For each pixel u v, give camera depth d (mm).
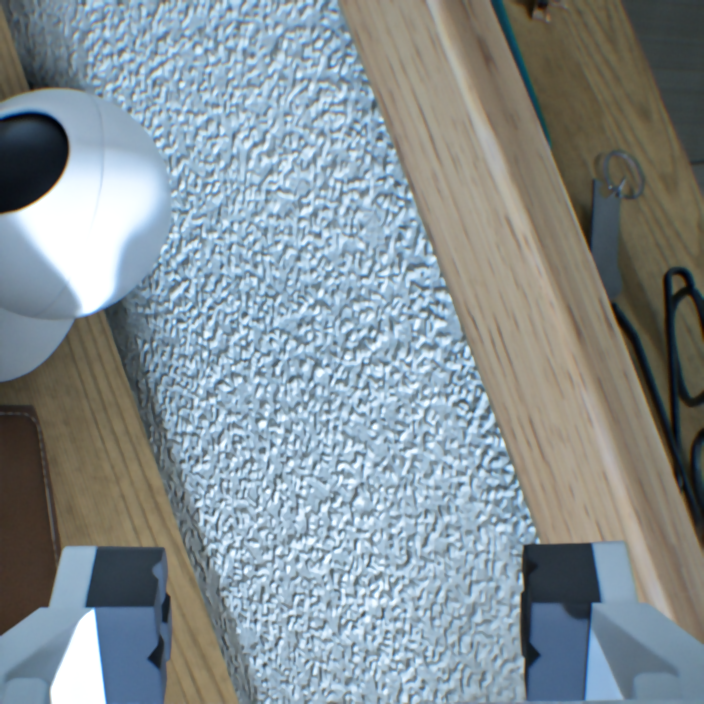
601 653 251
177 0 654
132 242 590
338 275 618
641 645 241
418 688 632
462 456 589
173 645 683
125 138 588
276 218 637
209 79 650
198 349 691
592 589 253
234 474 690
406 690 637
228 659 720
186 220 679
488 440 578
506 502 577
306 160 617
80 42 709
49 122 584
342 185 606
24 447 652
